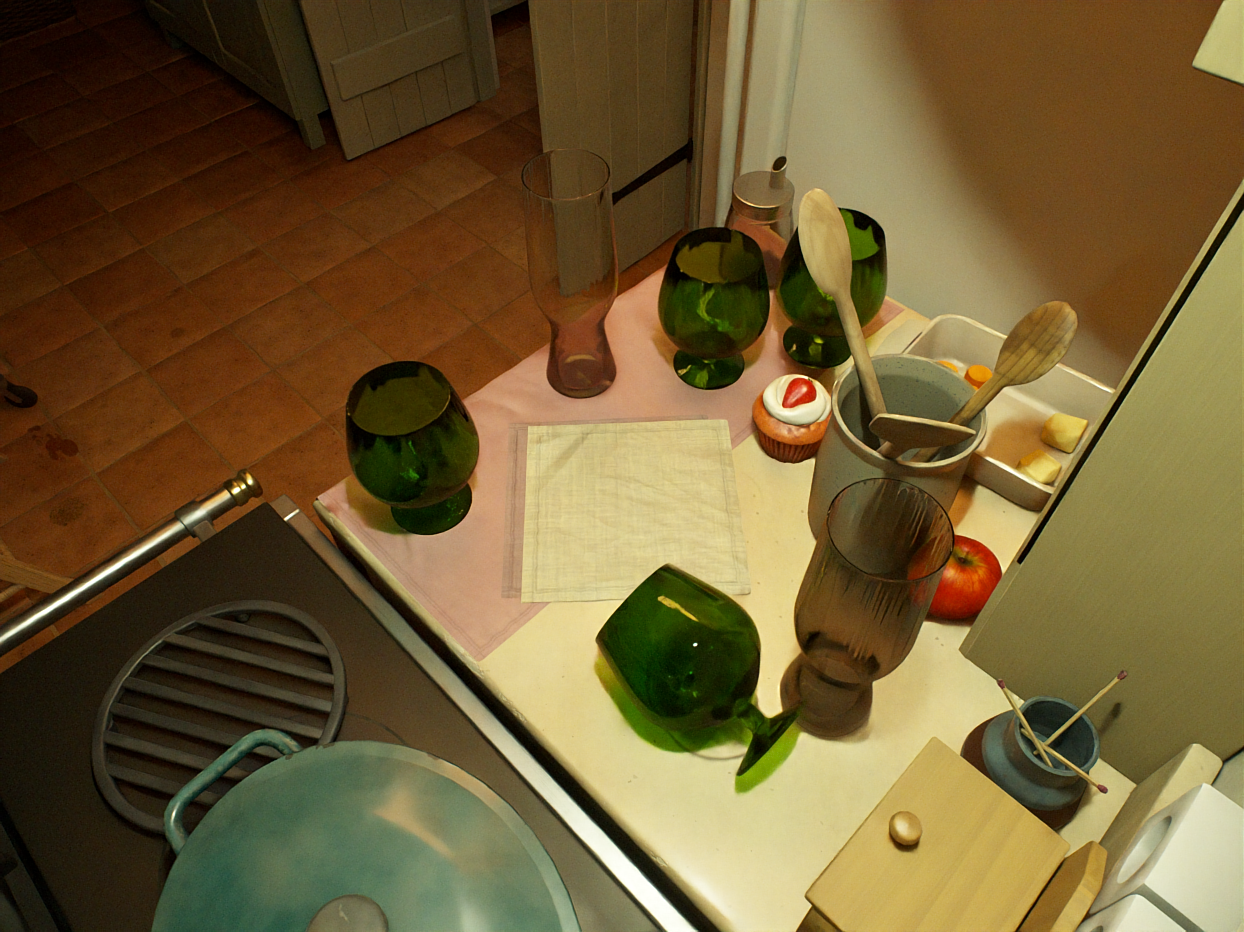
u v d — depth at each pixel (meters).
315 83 2.620
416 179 2.640
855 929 0.494
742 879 0.598
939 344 0.881
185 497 1.920
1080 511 0.527
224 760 0.555
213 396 2.102
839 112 0.907
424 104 2.740
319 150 2.739
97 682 0.685
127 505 1.907
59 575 1.688
